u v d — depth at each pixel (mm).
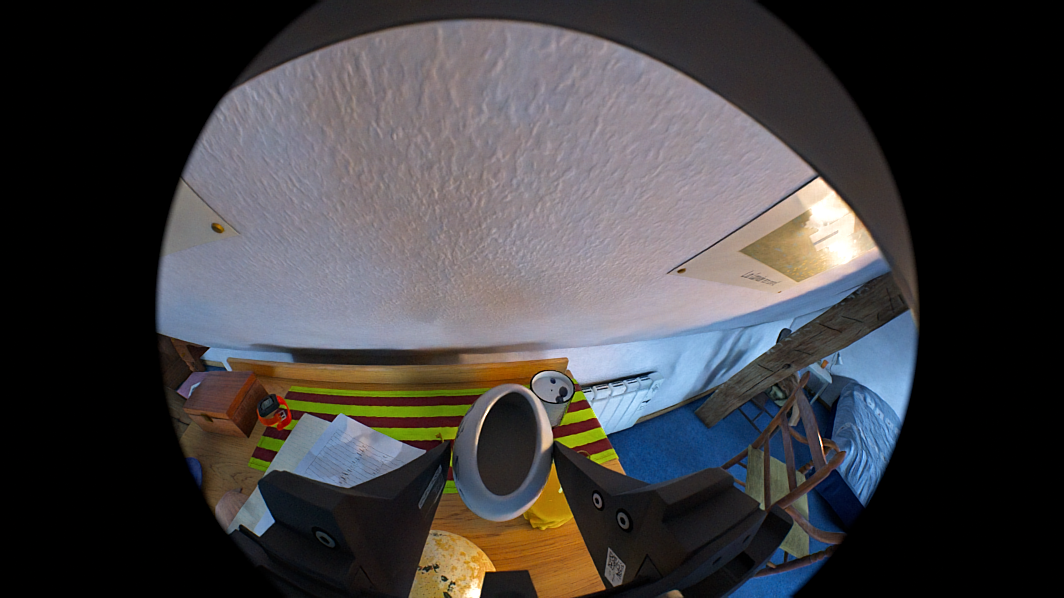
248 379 205
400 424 330
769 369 890
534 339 487
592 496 62
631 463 1065
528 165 75
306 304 158
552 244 132
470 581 90
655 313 361
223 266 64
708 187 83
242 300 112
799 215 87
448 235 111
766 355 920
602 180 84
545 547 198
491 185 82
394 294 174
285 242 76
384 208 81
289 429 229
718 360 1311
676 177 79
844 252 127
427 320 262
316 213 69
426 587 72
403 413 352
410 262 130
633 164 75
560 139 64
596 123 57
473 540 194
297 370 318
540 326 361
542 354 745
